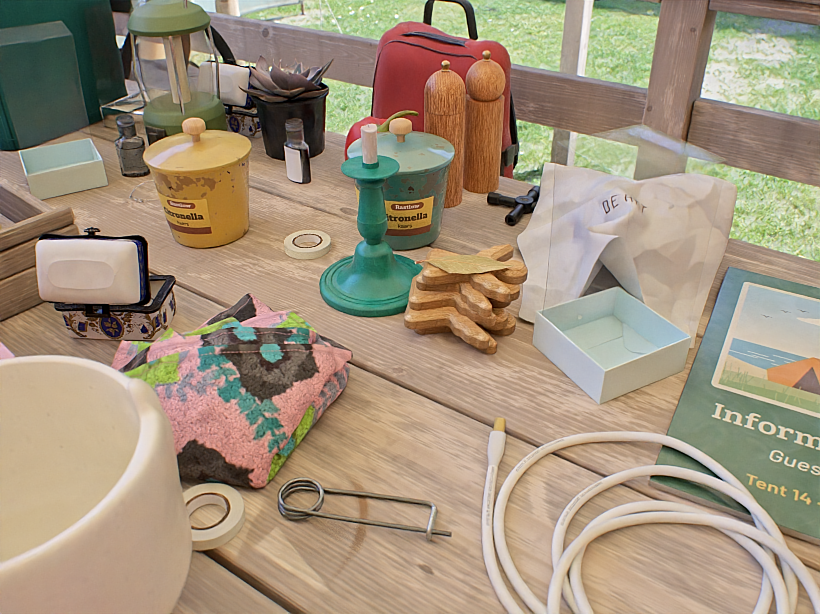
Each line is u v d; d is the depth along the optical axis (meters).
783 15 1.016
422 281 0.616
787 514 0.456
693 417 0.531
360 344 0.619
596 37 4.389
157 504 0.322
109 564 0.299
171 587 0.343
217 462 0.470
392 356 0.605
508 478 0.485
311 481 0.479
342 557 0.441
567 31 2.503
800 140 1.098
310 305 0.668
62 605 0.287
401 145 0.716
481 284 0.592
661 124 1.190
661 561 0.436
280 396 0.492
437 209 0.736
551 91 1.298
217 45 1.478
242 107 0.980
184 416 0.473
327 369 0.521
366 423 0.539
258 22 1.627
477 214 0.816
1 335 0.632
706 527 0.457
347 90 3.568
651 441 0.509
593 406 0.553
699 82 1.165
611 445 0.519
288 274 0.713
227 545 0.449
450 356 0.605
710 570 0.430
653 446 0.517
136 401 0.339
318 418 0.530
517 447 0.517
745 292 0.668
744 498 0.453
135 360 0.522
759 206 2.499
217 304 0.671
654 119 1.193
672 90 1.155
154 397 0.345
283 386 0.497
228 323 0.575
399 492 0.484
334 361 0.529
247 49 1.680
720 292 0.668
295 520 0.465
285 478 0.494
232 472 0.471
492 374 0.585
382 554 0.443
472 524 0.462
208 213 0.728
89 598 0.295
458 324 0.602
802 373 0.571
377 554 0.443
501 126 0.827
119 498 0.299
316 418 0.525
